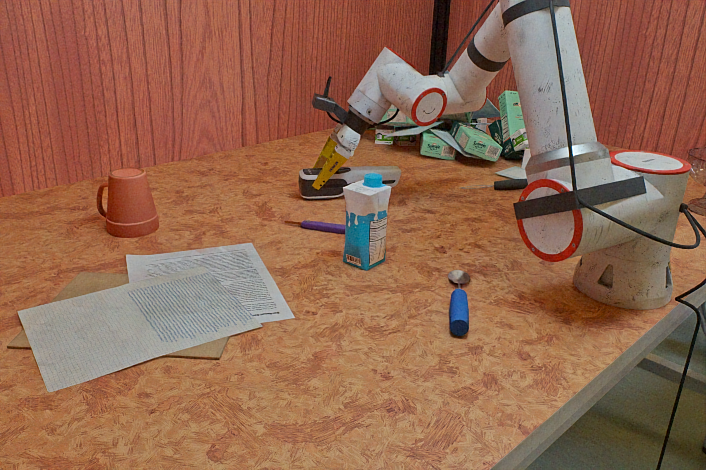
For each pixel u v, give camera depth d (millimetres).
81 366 804
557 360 849
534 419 738
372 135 1898
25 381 777
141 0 1429
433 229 1250
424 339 887
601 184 866
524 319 944
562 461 1815
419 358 845
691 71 1663
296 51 1778
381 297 994
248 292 988
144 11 1441
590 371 828
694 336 989
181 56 1538
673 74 1696
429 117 1239
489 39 1148
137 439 690
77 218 1251
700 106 1670
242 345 861
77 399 749
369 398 765
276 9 1690
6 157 1328
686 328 2501
